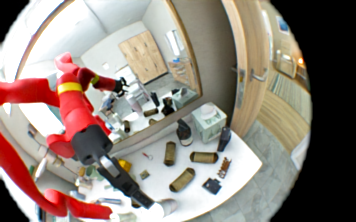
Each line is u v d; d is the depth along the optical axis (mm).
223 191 180
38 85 104
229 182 191
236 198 349
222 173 235
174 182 274
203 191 223
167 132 503
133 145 499
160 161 411
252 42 123
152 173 379
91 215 160
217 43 306
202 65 359
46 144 357
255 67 186
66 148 116
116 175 90
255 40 121
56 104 168
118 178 88
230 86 475
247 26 89
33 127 262
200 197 210
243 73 191
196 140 405
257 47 141
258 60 178
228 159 256
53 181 484
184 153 388
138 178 382
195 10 207
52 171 542
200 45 305
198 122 345
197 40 291
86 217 137
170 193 274
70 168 542
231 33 273
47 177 436
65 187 590
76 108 147
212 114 325
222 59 358
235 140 292
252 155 194
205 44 304
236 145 274
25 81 68
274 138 393
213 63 363
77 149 111
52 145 83
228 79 439
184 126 313
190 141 383
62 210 78
